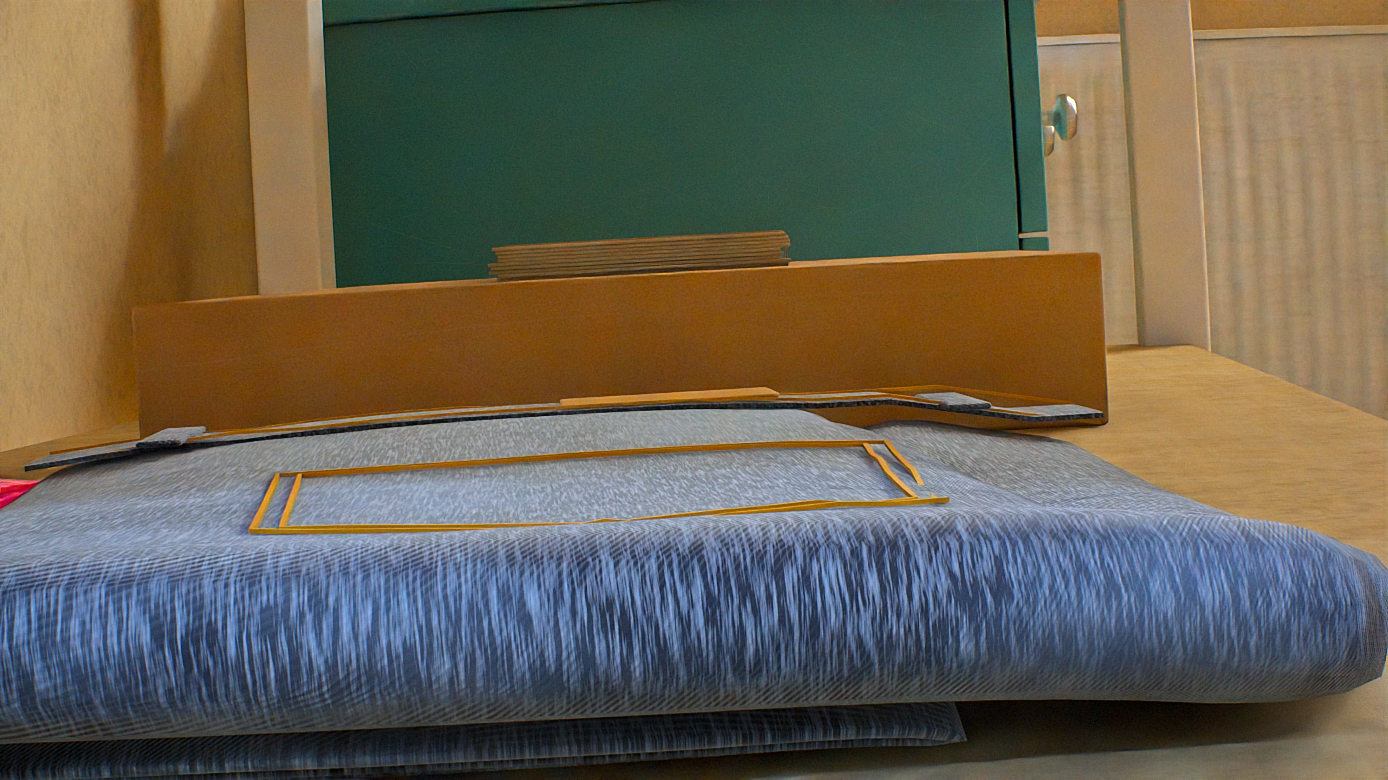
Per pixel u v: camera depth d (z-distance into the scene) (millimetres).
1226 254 2985
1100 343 825
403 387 842
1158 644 283
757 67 1592
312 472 490
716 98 1596
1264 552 286
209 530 396
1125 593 282
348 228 1627
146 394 848
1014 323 826
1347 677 290
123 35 1355
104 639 274
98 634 275
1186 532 289
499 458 492
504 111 1611
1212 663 285
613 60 1601
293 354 843
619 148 1605
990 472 502
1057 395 827
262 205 1436
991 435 578
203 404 847
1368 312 2966
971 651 281
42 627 275
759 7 1589
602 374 837
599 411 576
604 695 282
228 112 1567
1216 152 2975
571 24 1603
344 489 460
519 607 278
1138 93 1380
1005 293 826
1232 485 608
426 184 1620
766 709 302
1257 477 624
